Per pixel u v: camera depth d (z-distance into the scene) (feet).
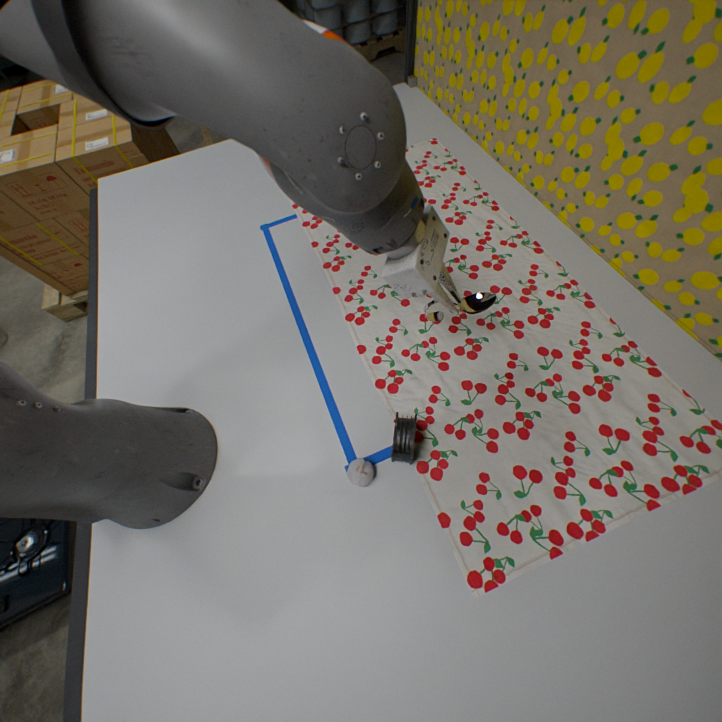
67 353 5.945
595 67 2.045
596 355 2.092
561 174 2.520
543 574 1.589
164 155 5.790
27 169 4.364
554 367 2.080
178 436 1.794
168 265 2.875
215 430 2.102
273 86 0.630
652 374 2.000
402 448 1.703
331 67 0.651
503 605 1.548
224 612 1.640
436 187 3.022
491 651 1.479
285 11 0.609
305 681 1.492
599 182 2.268
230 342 2.417
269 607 1.631
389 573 1.649
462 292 2.426
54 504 1.252
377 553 1.695
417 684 1.452
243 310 2.549
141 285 2.790
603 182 2.243
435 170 3.142
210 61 0.602
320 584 1.655
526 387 2.035
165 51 0.596
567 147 2.394
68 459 1.156
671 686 1.388
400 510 1.781
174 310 2.620
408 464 1.891
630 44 1.847
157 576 1.744
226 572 1.720
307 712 1.446
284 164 0.736
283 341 2.375
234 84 0.622
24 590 3.653
